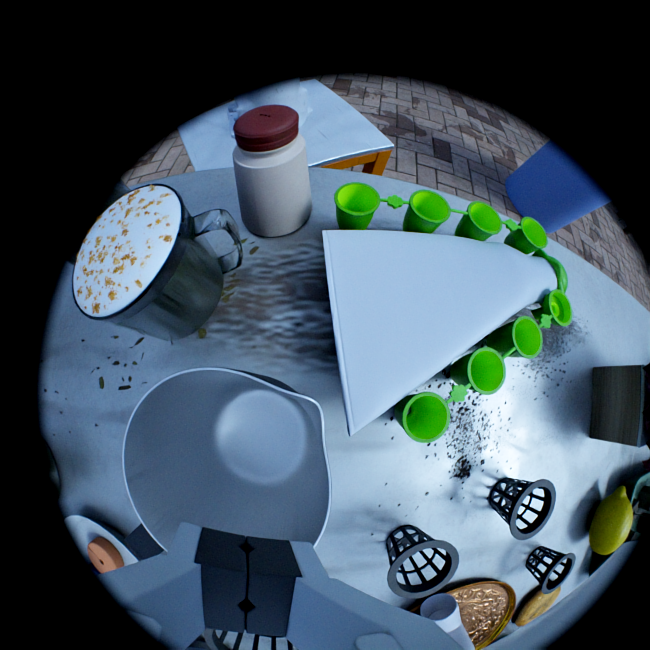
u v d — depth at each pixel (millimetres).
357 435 217
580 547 277
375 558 222
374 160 455
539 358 246
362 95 1042
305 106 344
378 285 175
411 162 1098
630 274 1466
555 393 251
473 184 1157
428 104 1115
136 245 94
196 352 195
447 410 174
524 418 243
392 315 174
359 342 171
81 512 171
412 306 175
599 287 269
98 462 178
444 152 1129
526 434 244
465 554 238
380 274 176
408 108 1092
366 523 220
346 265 175
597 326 266
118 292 95
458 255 182
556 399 251
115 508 181
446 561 189
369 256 177
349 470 217
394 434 222
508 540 247
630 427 198
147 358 188
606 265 1375
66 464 168
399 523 225
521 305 181
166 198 97
